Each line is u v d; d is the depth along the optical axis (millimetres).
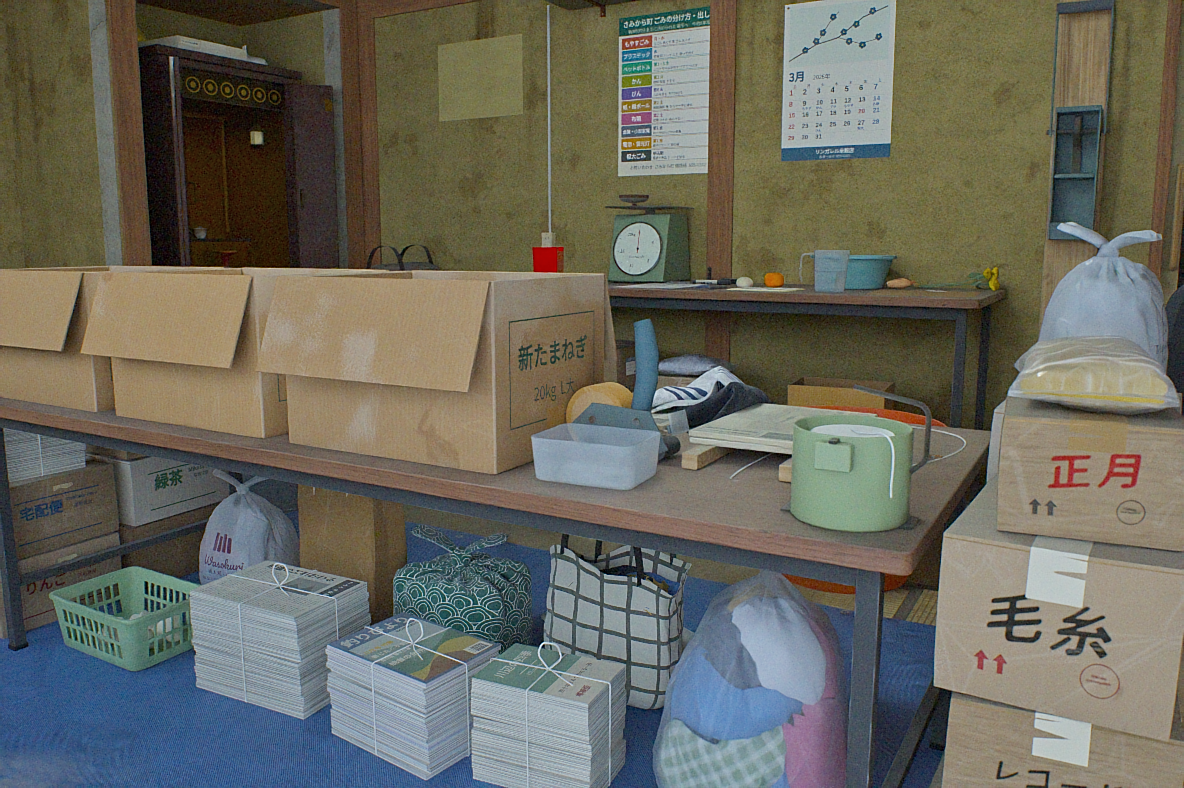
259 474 1476
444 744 1523
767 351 3407
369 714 1576
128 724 1667
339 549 2078
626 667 1718
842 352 3267
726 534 1030
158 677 1852
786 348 3369
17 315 1732
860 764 1025
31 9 3366
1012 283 2956
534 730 1443
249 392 1477
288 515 2961
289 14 4171
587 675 1483
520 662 1529
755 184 3344
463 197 4009
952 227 3025
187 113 3938
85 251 3387
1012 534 920
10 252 3556
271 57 4315
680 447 1413
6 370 1848
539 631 2083
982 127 2938
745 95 3317
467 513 1268
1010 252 2947
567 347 1381
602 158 3642
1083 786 889
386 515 2066
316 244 4082
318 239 4080
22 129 3495
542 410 1335
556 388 1364
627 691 1725
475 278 1586
